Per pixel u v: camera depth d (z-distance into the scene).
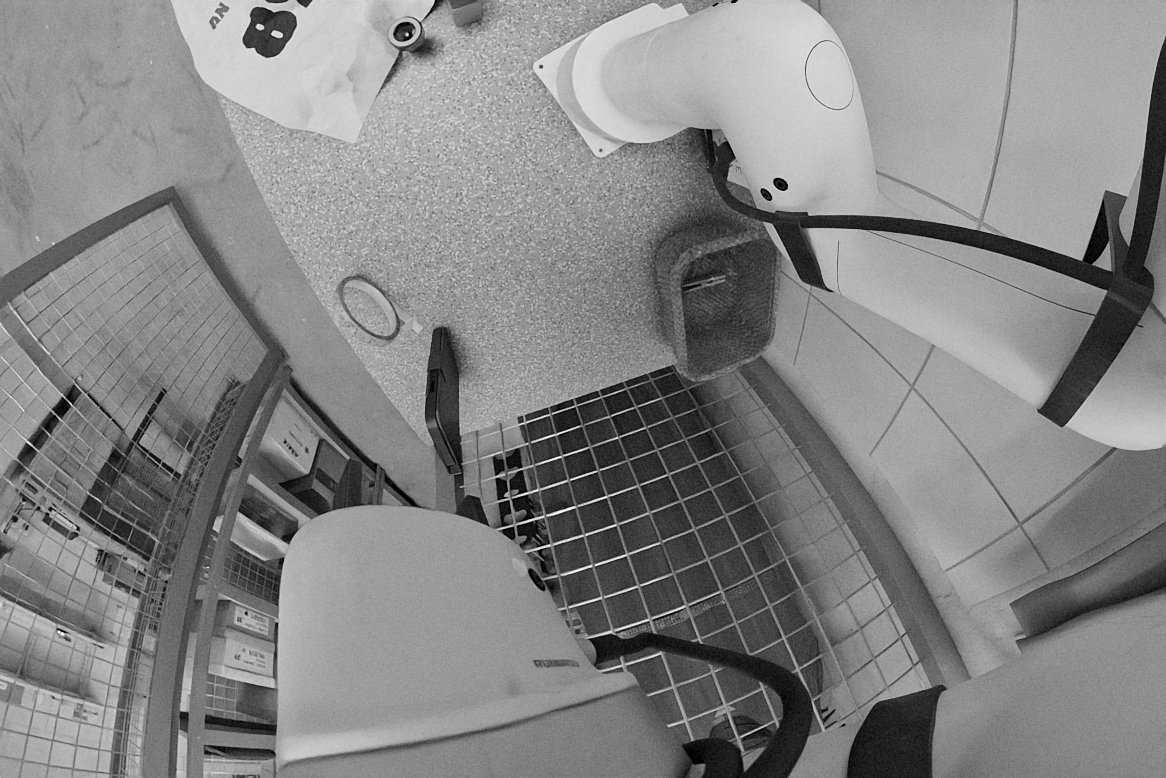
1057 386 0.052
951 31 0.075
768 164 0.134
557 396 0.566
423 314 0.417
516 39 0.235
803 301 0.447
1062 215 0.068
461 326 0.443
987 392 0.179
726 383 0.839
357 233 0.327
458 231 0.362
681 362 0.466
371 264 0.356
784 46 0.080
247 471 0.897
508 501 1.814
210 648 0.491
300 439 1.309
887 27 0.122
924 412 0.268
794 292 0.461
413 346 0.443
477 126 0.291
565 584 0.619
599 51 0.209
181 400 1.174
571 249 0.411
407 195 0.318
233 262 0.930
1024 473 0.138
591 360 0.534
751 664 0.070
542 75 0.264
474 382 0.508
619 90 0.204
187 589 0.451
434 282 0.394
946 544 0.237
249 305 1.067
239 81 0.158
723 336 0.526
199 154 0.612
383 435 1.738
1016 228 0.111
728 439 0.929
